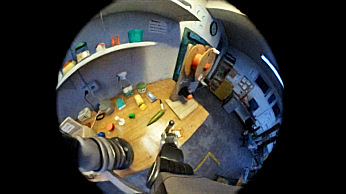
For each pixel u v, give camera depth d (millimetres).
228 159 707
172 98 496
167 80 758
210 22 311
